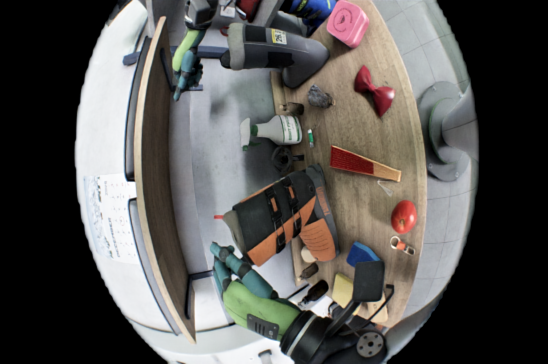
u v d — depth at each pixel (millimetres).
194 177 439
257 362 267
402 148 229
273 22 736
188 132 446
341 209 398
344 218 387
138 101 189
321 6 459
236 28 271
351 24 252
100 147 220
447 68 295
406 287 170
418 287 436
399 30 573
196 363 143
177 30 434
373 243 291
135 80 190
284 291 542
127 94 309
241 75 581
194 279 362
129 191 296
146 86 200
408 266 185
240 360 242
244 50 300
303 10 480
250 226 278
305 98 514
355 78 311
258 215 297
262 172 576
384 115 263
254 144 461
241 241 263
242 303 113
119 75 276
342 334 66
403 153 227
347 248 371
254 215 294
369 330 62
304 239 390
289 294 552
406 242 205
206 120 485
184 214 402
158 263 175
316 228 361
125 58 261
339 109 384
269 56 332
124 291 154
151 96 235
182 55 202
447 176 388
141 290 227
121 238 236
